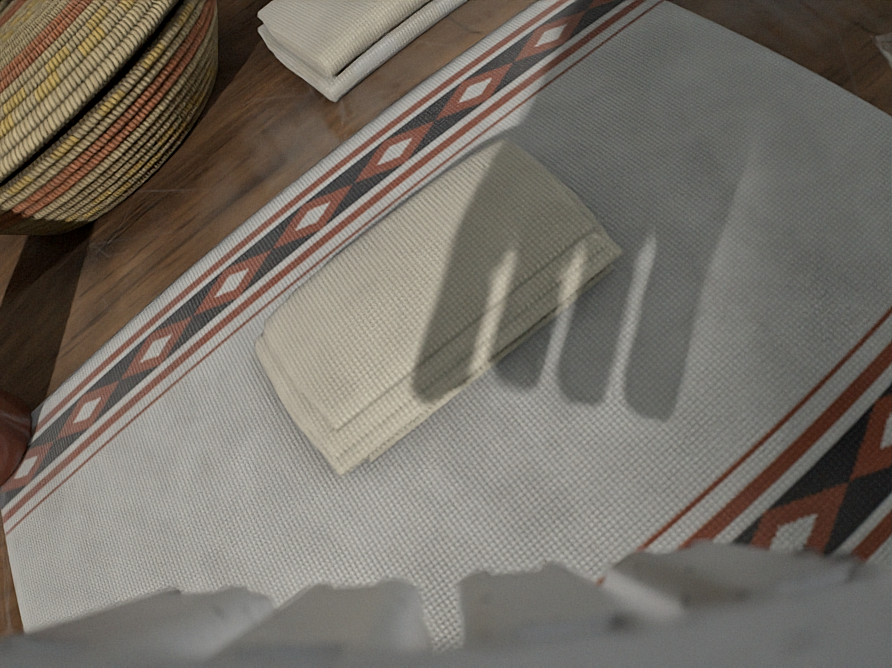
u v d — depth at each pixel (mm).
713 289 179
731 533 147
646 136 214
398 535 177
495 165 207
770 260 177
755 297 173
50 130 234
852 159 181
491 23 277
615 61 237
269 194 271
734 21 228
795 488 146
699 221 191
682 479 158
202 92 316
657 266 189
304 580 180
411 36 282
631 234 198
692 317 177
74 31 237
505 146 212
